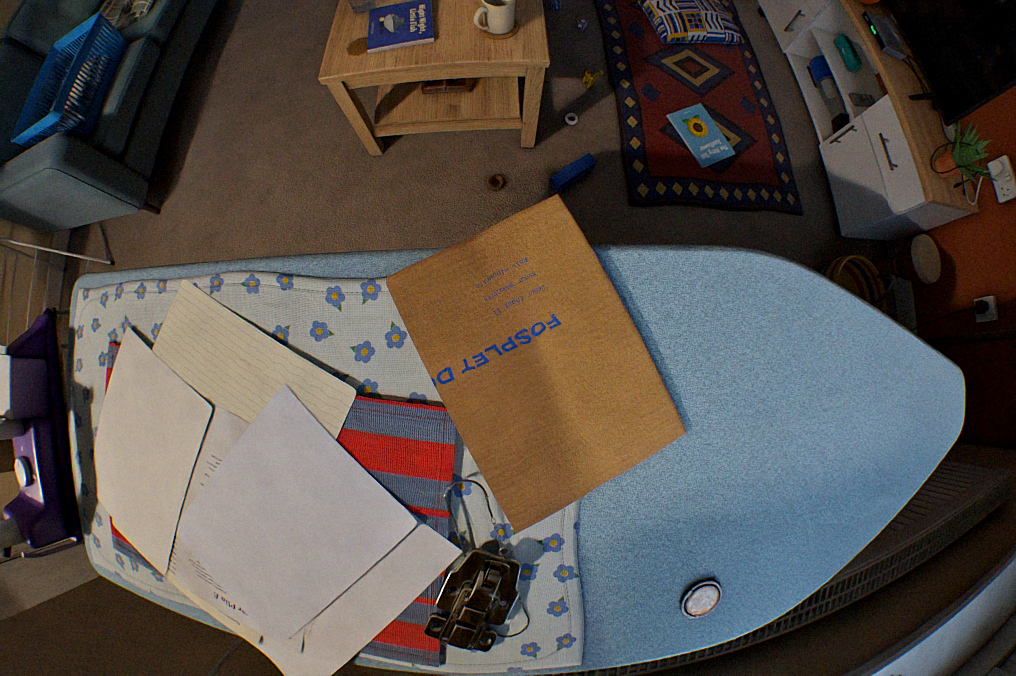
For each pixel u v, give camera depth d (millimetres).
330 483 258
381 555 248
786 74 1315
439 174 1241
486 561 236
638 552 253
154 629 332
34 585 410
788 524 251
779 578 242
